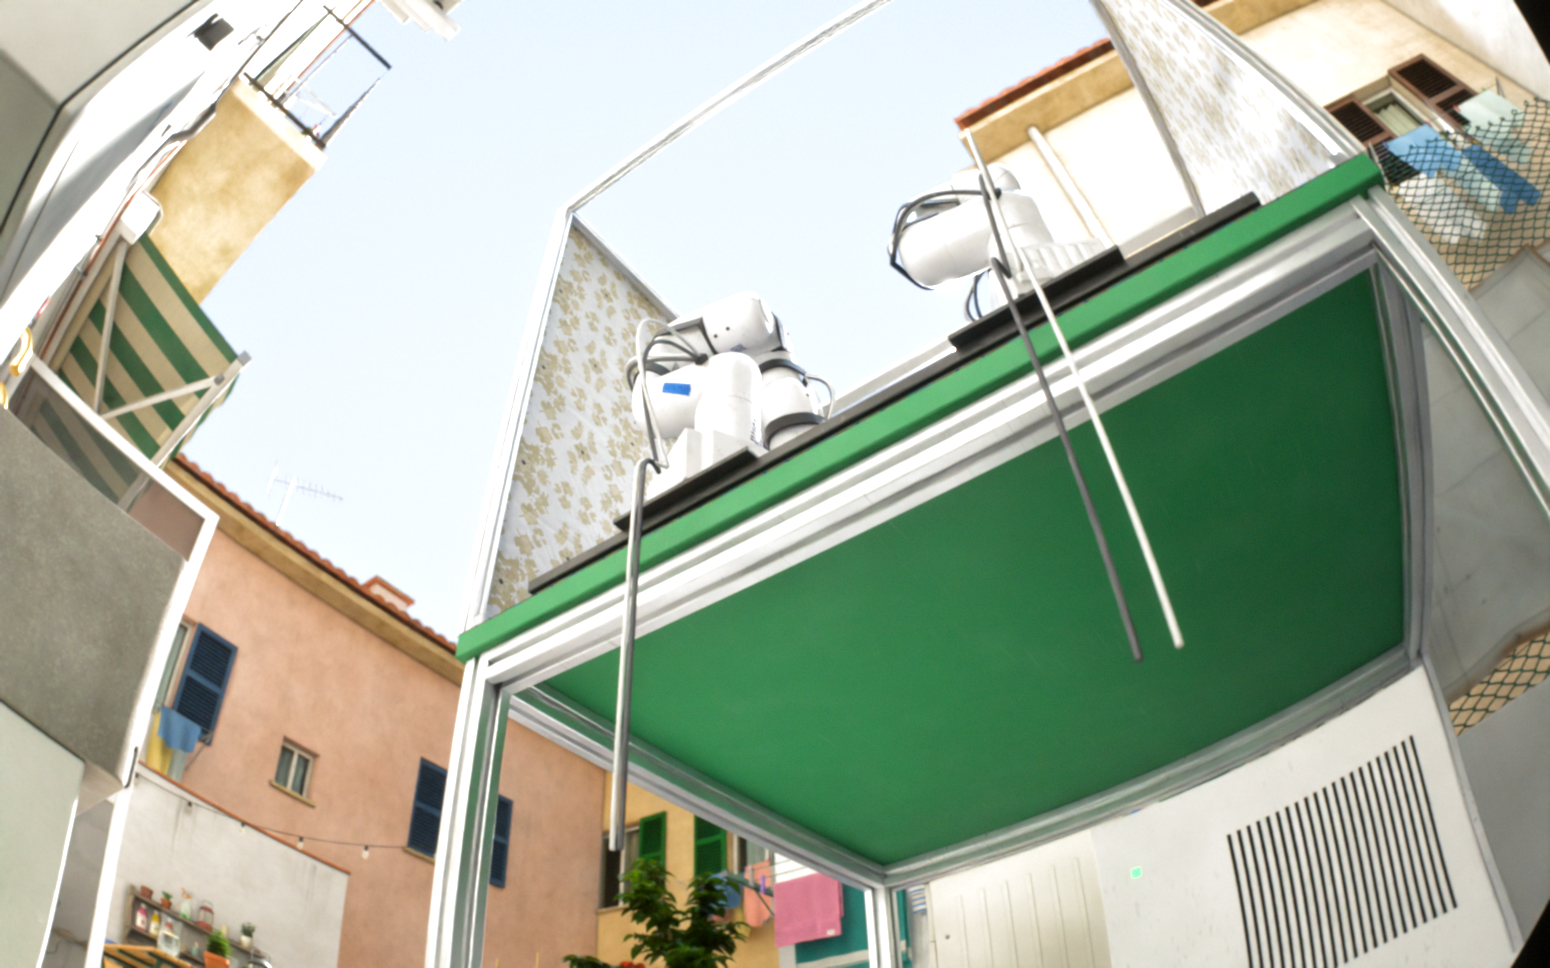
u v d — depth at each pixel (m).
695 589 0.883
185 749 7.265
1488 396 0.450
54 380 2.284
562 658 0.974
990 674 1.088
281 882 5.435
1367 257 0.606
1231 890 0.643
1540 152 3.755
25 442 0.809
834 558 0.921
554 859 11.461
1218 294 0.674
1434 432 1.497
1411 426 0.743
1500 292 1.449
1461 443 1.423
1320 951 0.541
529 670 0.999
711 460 0.971
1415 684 0.618
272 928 5.148
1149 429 0.803
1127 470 0.841
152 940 4.179
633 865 3.800
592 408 1.544
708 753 1.209
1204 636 1.058
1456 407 1.470
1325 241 0.612
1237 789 0.698
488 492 1.229
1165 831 0.723
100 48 0.395
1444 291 0.513
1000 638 1.033
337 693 9.856
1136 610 1.007
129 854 4.446
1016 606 0.989
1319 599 1.020
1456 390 1.486
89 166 0.519
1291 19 6.121
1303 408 0.784
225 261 3.401
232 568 9.310
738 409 1.087
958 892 1.814
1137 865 0.721
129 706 0.823
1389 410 0.784
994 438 0.750
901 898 3.200
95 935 1.661
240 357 2.855
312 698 9.514
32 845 0.621
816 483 0.842
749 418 1.086
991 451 0.767
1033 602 0.985
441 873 0.847
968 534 0.900
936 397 0.792
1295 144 0.821
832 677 1.078
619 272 1.856
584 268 1.739
